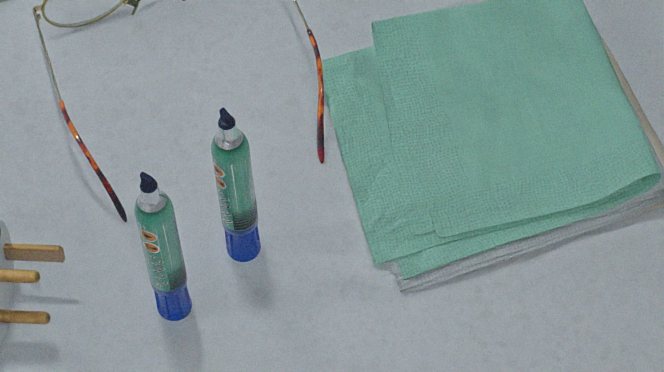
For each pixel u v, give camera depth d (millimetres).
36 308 764
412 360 744
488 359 743
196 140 817
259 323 757
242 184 723
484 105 809
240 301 764
